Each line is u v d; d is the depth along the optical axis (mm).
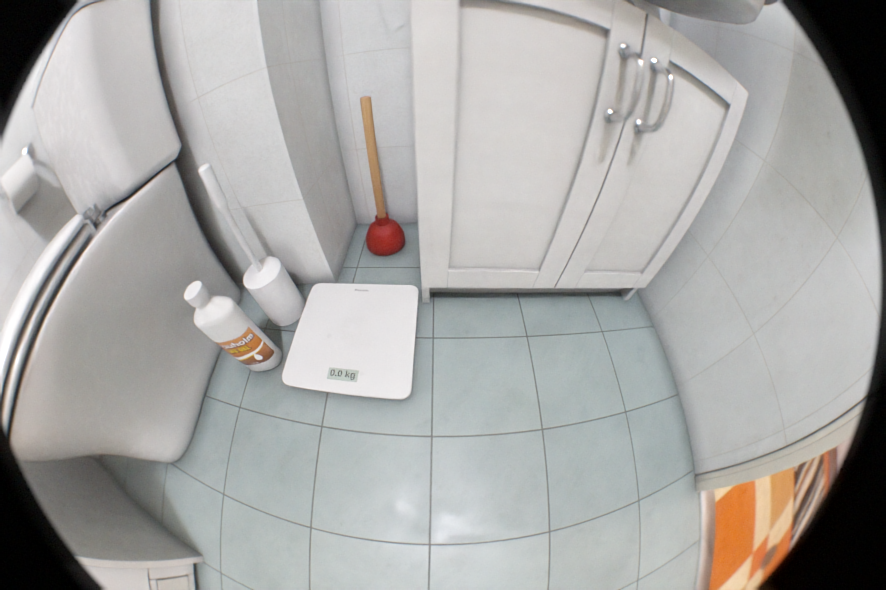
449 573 216
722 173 250
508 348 494
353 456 356
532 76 214
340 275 630
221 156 329
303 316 518
